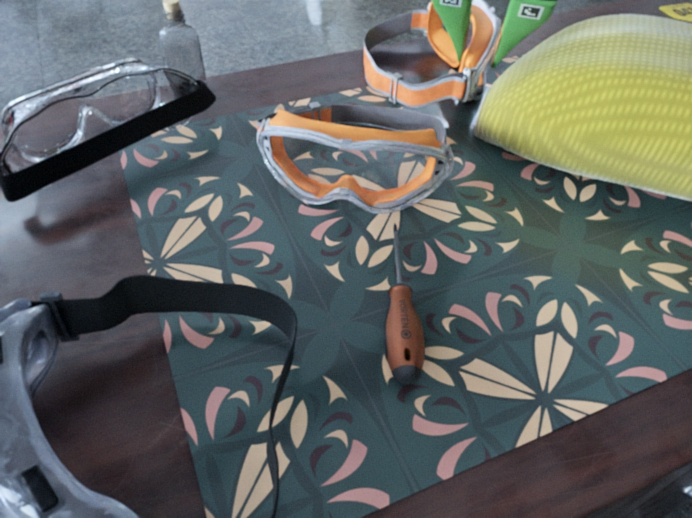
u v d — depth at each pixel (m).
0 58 2.376
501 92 0.496
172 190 0.480
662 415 0.351
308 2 2.854
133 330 0.382
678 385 0.366
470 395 0.355
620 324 0.397
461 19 0.474
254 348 0.374
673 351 0.383
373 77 0.594
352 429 0.337
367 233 0.451
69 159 0.455
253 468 0.319
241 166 0.505
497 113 0.497
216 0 2.836
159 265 0.421
